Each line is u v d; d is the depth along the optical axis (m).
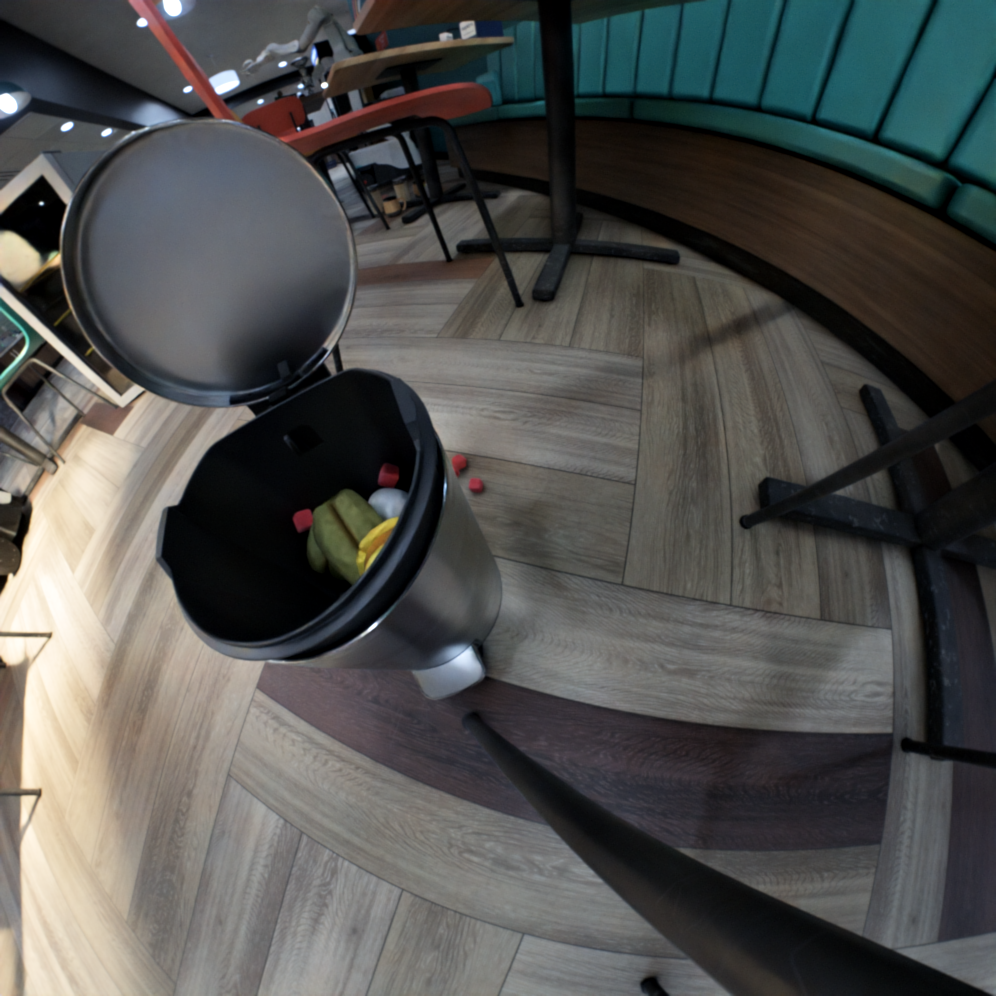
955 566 0.298
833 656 0.301
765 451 0.465
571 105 0.500
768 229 0.580
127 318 0.135
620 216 1.035
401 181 1.372
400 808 0.290
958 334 0.302
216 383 0.212
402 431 0.257
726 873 0.202
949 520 0.258
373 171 2.074
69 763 0.275
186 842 0.241
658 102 0.537
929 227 0.258
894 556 0.339
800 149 0.365
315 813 0.284
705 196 0.670
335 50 1.125
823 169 0.369
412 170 0.626
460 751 0.322
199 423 0.708
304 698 0.363
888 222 0.323
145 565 0.501
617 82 0.808
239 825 0.267
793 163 0.415
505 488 0.487
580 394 0.564
